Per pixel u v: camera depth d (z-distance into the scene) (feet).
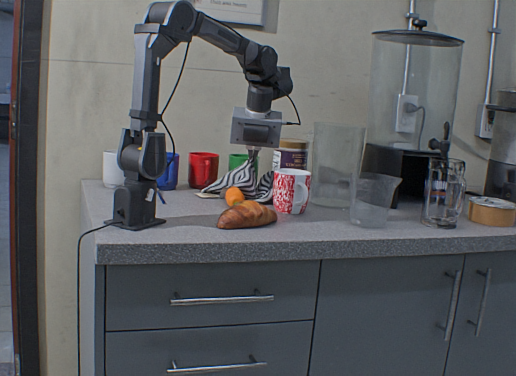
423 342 4.357
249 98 4.431
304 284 3.911
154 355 3.666
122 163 3.720
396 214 4.666
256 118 4.476
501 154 5.082
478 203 4.546
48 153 4.972
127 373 3.631
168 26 3.518
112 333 3.548
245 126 4.478
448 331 4.233
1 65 29.245
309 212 4.496
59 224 5.121
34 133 4.864
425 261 4.204
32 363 5.239
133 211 3.624
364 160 5.134
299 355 4.013
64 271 5.216
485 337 4.571
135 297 3.550
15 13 5.203
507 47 6.305
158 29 3.491
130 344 3.599
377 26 5.733
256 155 4.717
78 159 5.066
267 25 5.373
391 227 4.213
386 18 5.748
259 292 3.740
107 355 3.565
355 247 3.828
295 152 5.222
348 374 4.185
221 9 5.180
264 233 3.785
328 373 4.125
